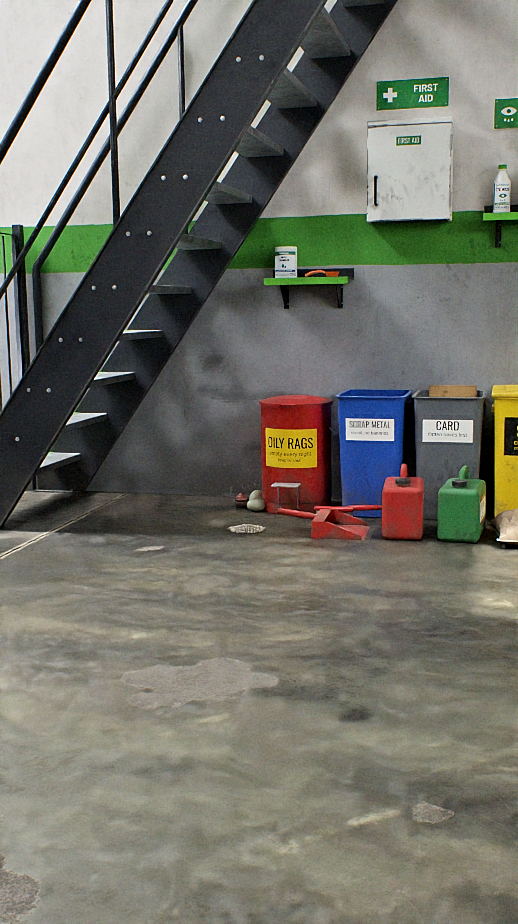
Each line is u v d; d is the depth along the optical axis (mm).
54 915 1419
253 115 3397
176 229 3533
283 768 1860
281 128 4172
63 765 1884
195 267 4360
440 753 1913
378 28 4019
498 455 3852
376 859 1551
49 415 3772
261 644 2543
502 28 3944
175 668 2382
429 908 1423
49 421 3776
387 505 3621
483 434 4216
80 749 1952
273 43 3347
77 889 1481
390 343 4252
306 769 1855
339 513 3888
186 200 3507
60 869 1535
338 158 4182
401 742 1963
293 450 4059
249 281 4361
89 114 4419
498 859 1546
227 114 3423
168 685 2276
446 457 3907
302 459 4065
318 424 4070
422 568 3252
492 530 3781
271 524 3937
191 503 4380
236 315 4400
